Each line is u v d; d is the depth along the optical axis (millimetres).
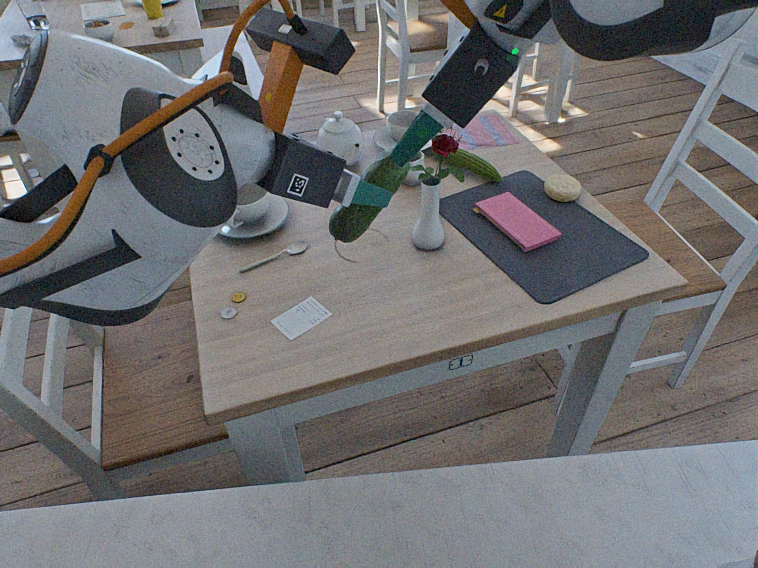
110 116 357
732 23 381
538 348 927
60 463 1496
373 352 798
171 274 406
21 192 2511
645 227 1477
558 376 1671
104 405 1092
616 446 1494
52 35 358
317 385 759
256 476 896
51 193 401
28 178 2425
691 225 2213
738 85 1275
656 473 750
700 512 710
